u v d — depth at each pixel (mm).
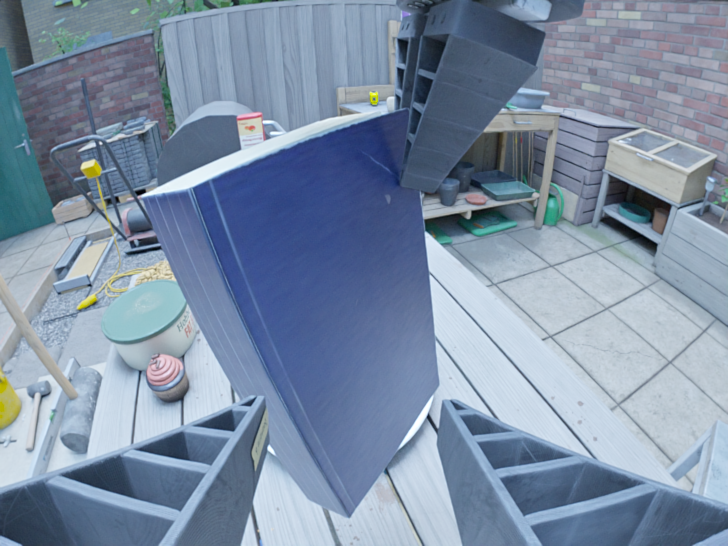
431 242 796
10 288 2017
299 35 1729
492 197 2231
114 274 1986
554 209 2361
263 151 105
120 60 3171
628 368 1279
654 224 2003
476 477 59
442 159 139
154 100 3599
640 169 1869
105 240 2492
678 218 1615
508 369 480
